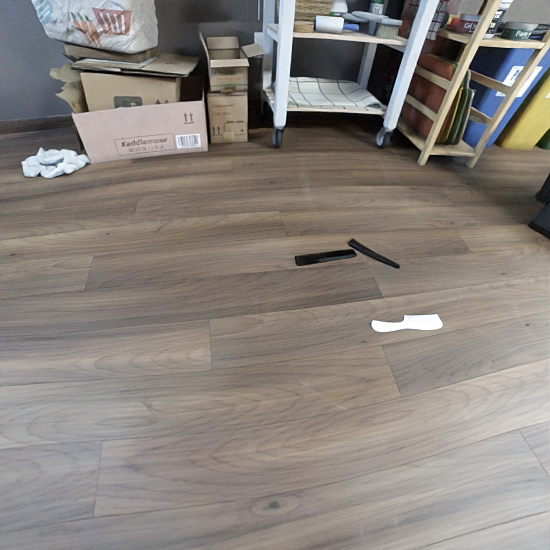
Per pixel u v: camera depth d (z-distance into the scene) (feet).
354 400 1.881
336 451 1.670
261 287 2.460
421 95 3.815
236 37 3.881
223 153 3.916
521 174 4.195
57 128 4.439
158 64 3.277
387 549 1.339
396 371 2.017
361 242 2.865
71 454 1.560
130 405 1.788
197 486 1.515
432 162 4.148
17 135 4.351
